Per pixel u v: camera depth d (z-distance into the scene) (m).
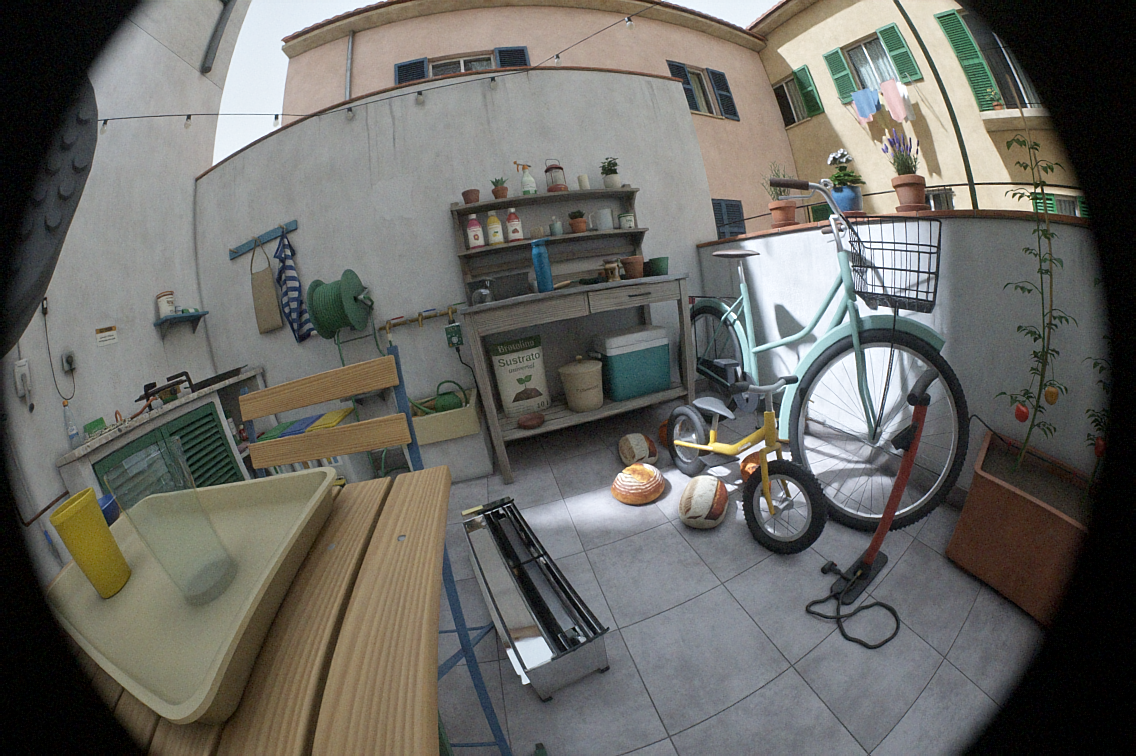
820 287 1.104
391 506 0.220
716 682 0.451
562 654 0.465
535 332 1.841
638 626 0.669
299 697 0.062
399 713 0.069
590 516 1.170
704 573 0.784
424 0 2.589
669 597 0.738
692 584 0.759
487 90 1.434
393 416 0.502
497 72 1.411
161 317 0.872
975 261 0.365
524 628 0.565
